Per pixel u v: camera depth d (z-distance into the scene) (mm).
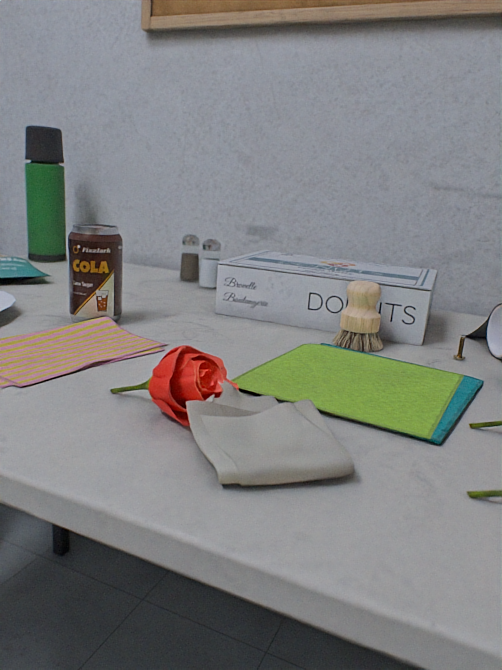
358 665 1114
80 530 329
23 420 418
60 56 1188
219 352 620
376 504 341
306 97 992
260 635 1170
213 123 1076
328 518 322
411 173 946
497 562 294
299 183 1031
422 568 285
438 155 923
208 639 1150
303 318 754
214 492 341
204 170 1106
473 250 932
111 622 1175
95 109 1181
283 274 750
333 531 311
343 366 584
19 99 1259
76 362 543
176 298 881
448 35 879
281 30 984
